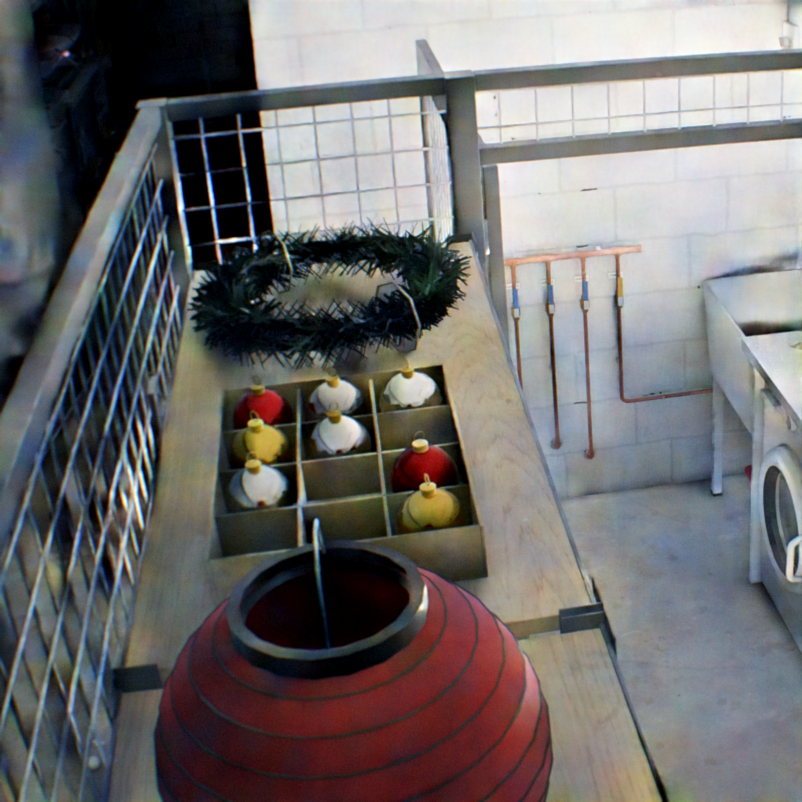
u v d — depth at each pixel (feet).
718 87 14.380
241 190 26.744
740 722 12.243
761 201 15.079
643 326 15.287
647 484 16.165
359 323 4.406
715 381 15.285
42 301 16.801
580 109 14.035
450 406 3.982
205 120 31.688
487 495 3.775
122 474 16.201
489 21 13.372
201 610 3.225
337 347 4.394
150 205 5.363
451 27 13.282
